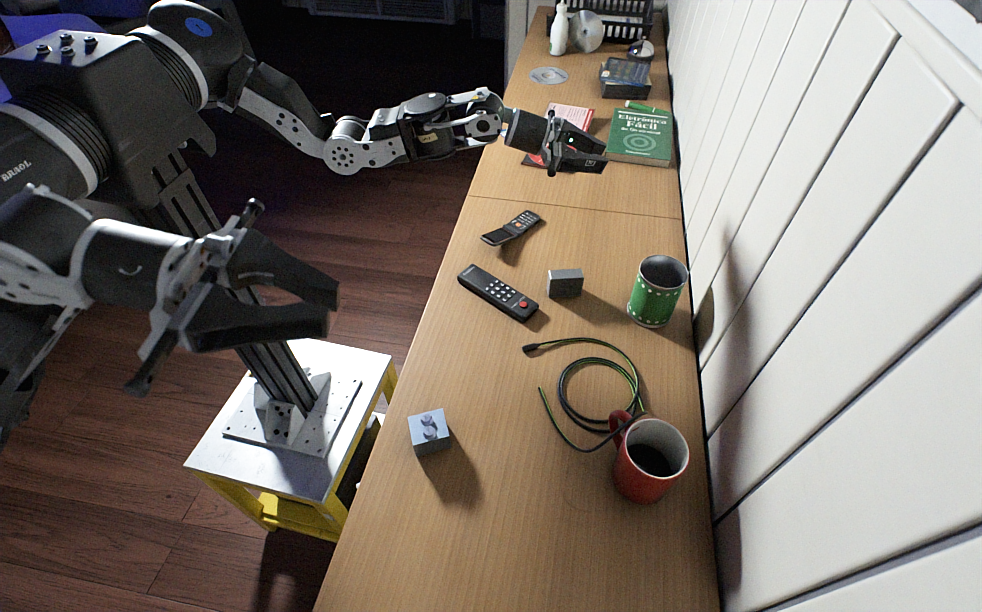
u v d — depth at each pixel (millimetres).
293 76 3216
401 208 2304
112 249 306
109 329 1827
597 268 910
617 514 619
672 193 1061
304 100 705
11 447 1521
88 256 303
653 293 757
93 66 476
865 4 439
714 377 698
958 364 286
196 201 666
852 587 350
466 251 940
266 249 355
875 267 374
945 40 335
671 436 605
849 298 401
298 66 3317
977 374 273
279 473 987
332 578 572
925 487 298
